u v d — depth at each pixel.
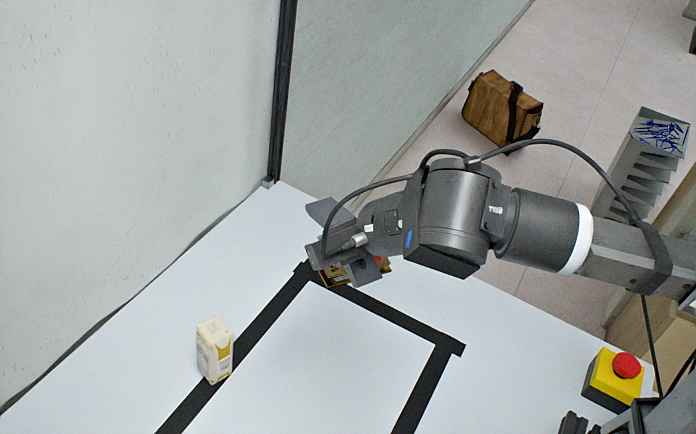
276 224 1.089
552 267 0.453
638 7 4.546
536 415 0.890
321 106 1.580
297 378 0.868
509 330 0.999
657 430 0.618
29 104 0.601
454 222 0.433
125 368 0.835
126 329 0.880
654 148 2.243
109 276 0.849
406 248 0.457
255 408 0.824
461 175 0.443
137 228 0.852
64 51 0.604
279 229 1.081
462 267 0.463
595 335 2.089
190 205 0.969
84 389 0.803
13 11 0.540
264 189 1.152
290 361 0.887
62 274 0.763
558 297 2.193
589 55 3.770
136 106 0.736
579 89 3.412
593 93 3.405
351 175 2.107
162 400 0.810
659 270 0.443
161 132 0.806
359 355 0.915
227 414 0.811
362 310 0.978
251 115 1.010
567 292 2.219
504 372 0.936
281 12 0.933
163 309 0.916
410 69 2.189
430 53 2.344
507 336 0.989
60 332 0.810
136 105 0.735
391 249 0.529
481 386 0.910
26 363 0.768
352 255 0.562
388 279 1.037
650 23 4.346
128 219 0.822
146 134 0.778
